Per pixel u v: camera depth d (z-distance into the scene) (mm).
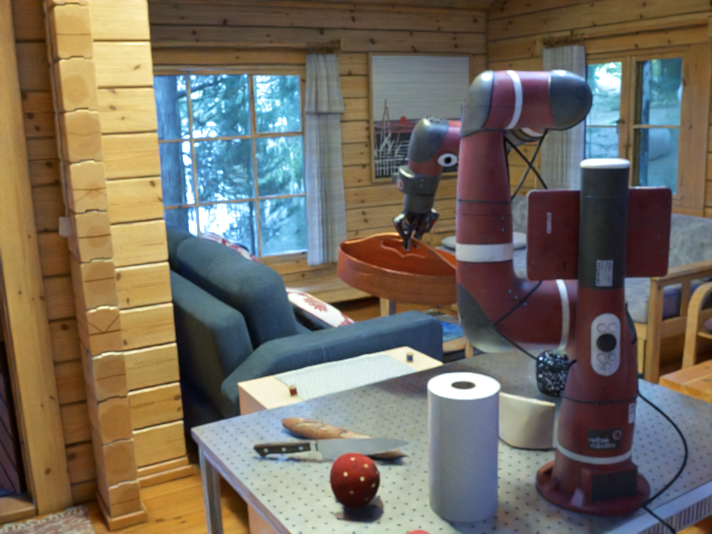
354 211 5556
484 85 1291
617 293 1246
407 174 1730
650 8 4522
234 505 2769
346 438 1540
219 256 2955
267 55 4982
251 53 4924
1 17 2381
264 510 1348
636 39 4624
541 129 1427
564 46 5163
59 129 2427
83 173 2372
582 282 1265
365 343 2695
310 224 5265
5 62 2411
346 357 2664
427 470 1451
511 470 1438
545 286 1337
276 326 2705
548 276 1296
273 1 4945
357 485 1282
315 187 5205
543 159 5438
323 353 2613
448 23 5692
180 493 2870
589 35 4873
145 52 2651
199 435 1646
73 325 2687
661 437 1551
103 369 2511
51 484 2723
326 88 5068
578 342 1290
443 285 1786
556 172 5298
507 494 1348
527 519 1262
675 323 3835
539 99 1296
